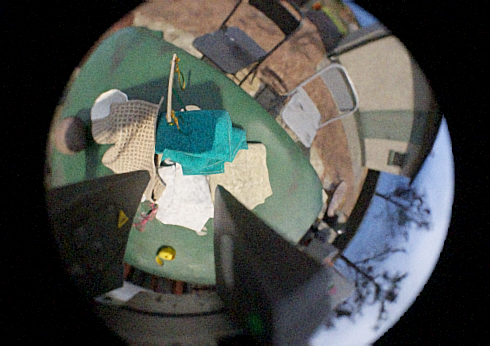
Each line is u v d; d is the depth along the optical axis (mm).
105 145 101
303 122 611
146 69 89
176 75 128
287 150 274
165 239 223
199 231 246
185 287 1035
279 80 871
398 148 1071
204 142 148
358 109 1499
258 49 347
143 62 75
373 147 1903
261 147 229
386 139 1306
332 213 920
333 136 1496
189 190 185
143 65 79
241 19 390
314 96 1101
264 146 233
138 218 177
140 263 189
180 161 141
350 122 1732
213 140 156
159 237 214
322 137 1366
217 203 71
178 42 361
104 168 111
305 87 1007
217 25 379
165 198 160
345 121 1606
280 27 189
